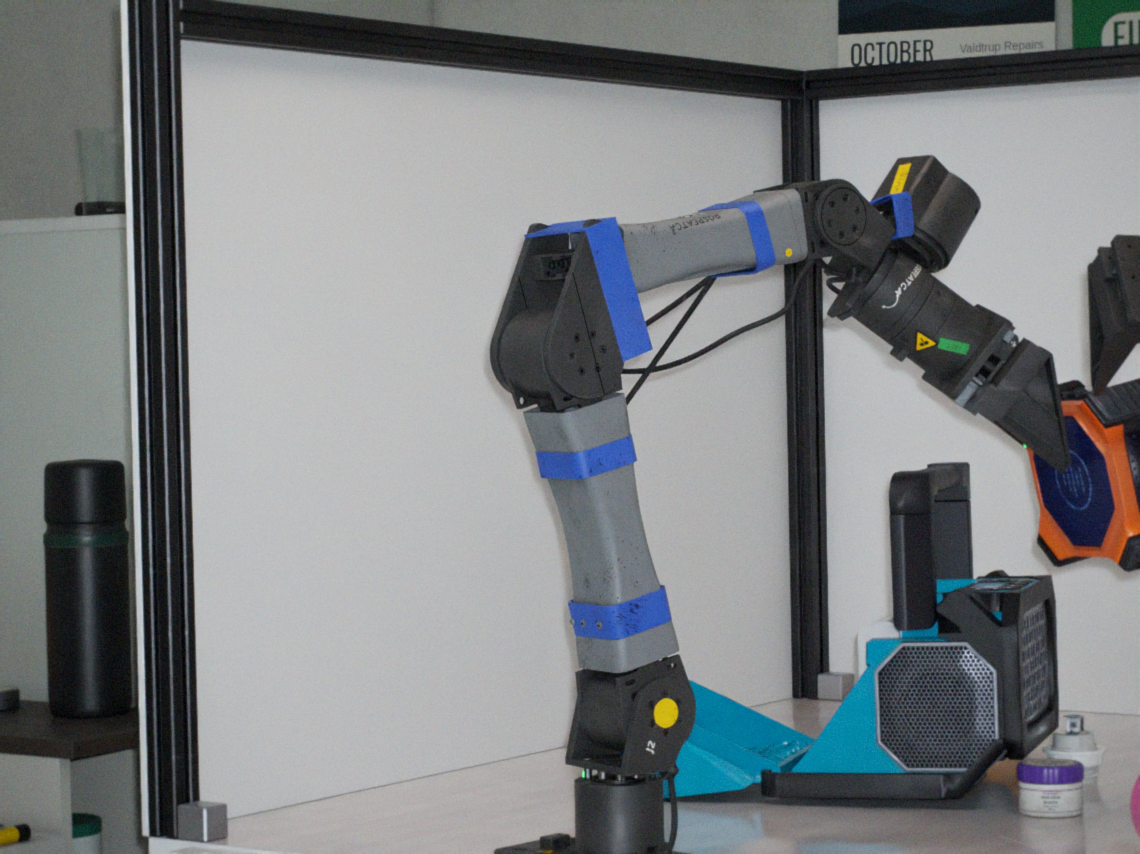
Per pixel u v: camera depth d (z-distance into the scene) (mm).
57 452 3176
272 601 2425
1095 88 2899
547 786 2520
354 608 2511
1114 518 2212
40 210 3466
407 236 2569
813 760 2385
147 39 2273
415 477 2579
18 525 3212
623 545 2076
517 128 2700
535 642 2724
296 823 2354
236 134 2389
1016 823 2281
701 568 2953
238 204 2391
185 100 2340
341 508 2497
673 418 2911
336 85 2491
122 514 3042
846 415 3077
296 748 2450
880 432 3054
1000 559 2980
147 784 2304
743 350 3017
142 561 2297
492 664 2670
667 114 2902
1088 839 2203
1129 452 2200
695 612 2944
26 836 2815
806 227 2169
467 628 2640
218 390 2372
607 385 2060
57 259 3165
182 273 2294
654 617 2091
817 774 2377
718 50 3856
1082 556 2268
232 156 2385
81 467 3013
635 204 2856
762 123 3046
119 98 3579
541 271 2097
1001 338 2209
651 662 2094
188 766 2303
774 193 2170
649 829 2093
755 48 3825
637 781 2102
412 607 2575
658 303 2889
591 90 2796
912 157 2261
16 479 3211
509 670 2691
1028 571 2962
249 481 2402
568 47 2714
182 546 2297
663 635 2097
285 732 2439
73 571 3014
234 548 2387
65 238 3157
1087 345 2915
